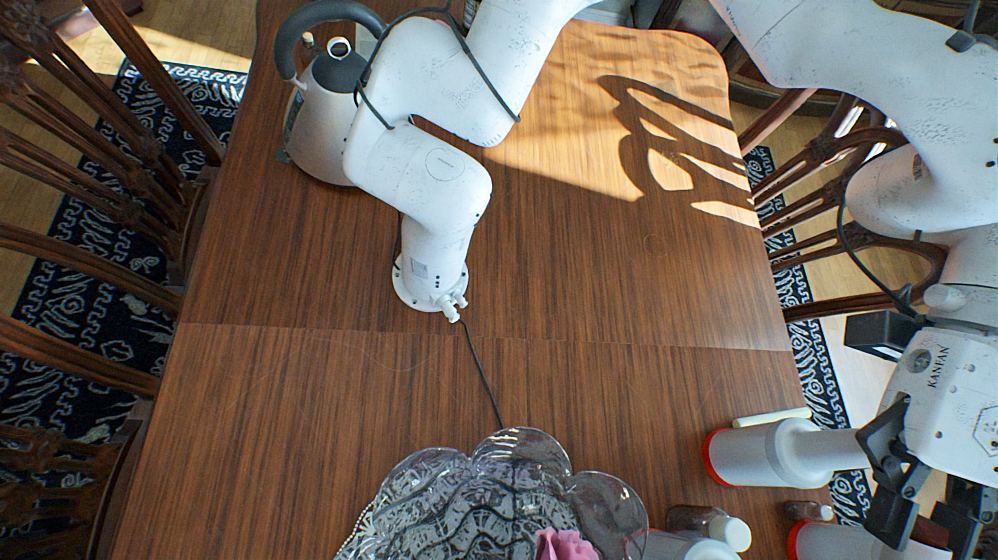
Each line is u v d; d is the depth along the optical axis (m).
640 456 0.737
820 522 0.735
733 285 0.907
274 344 0.692
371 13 0.639
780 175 1.040
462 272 0.791
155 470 0.601
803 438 0.596
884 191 0.366
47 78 1.626
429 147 0.507
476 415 0.711
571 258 0.857
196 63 1.775
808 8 0.354
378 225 0.804
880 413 0.375
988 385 0.336
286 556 0.593
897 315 0.419
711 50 1.190
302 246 0.761
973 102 0.294
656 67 1.120
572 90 1.031
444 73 0.466
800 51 0.364
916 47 0.309
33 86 0.706
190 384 0.649
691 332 0.846
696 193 0.984
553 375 0.761
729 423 0.790
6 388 1.242
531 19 0.448
